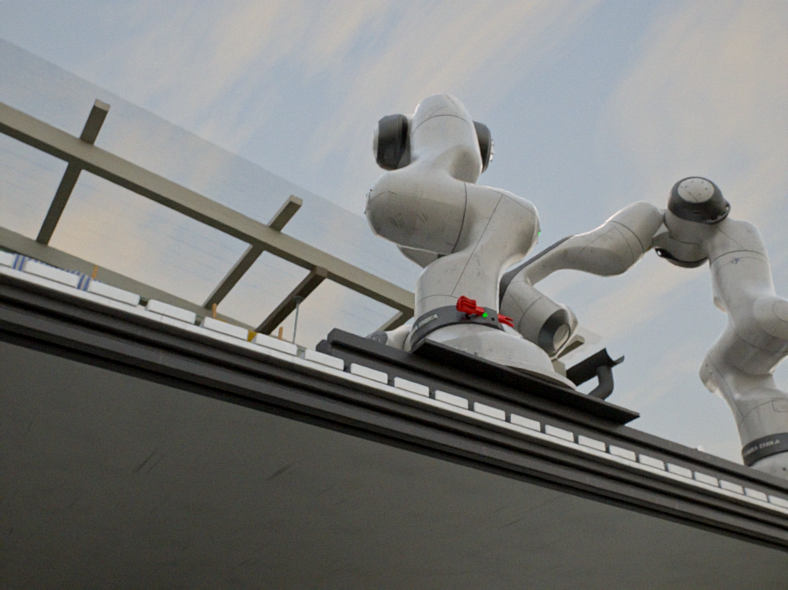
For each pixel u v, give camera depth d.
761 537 0.913
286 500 0.914
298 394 0.639
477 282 0.955
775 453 1.199
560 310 1.464
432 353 0.739
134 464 0.826
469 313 0.898
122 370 0.589
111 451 0.798
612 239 1.528
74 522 0.991
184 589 1.274
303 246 2.617
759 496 0.921
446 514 0.949
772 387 1.339
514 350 0.814
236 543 1.058
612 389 2.974
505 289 1.503
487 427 0.739
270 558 1.117
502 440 0.743
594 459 0.801
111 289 0.580
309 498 0.907
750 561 1.104
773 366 1.319
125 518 0.975
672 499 0.854
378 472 0.837
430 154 1.096
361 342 0.708
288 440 0.769
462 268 0.961
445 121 1.168
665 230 1.557
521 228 1.048
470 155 1.134
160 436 0.765
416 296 0.983
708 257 1.520
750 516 0.909
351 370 0.672
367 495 0.897
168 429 0.751
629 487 0.823
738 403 1.292
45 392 0.688
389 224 1.025
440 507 0.928
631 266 1.551
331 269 2.641
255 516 0.963
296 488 0.880
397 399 0.692
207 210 2.451
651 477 0.841
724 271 1.436
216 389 0.621
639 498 0.813
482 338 0.818
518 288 1.500
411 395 0.694
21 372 0.658
